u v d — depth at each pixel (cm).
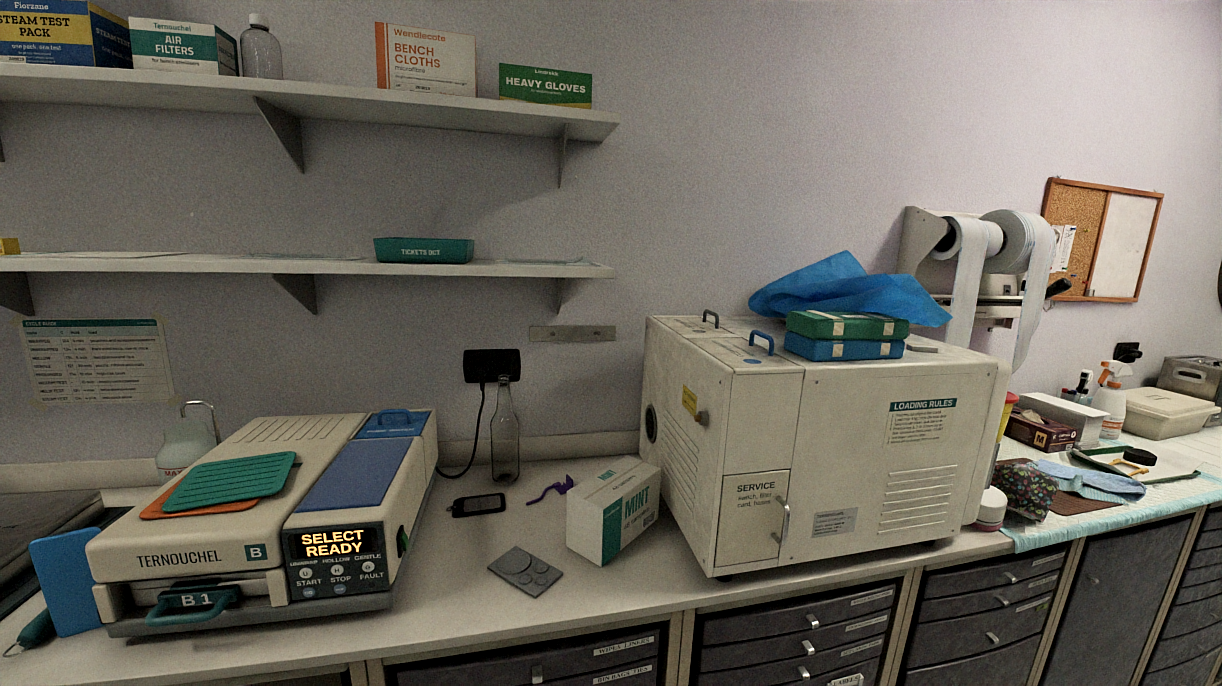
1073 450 128.9
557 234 108.5
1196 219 165.3
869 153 124.3
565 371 116.4
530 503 99.0
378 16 90.0
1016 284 140.5
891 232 131.6
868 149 123.9
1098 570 105.8
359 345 102.9
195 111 85.4
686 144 111.3
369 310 101.8
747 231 120.4
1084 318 160.5
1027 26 128.1
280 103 78.9
